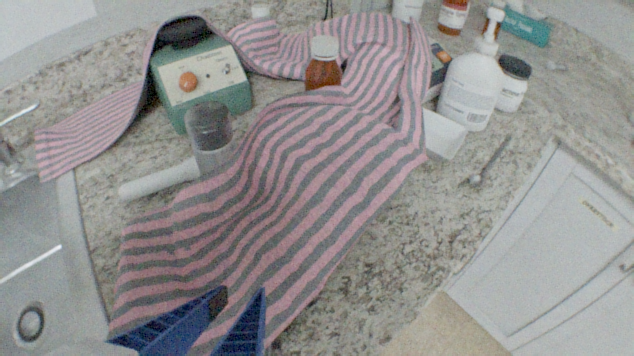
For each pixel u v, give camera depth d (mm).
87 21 437
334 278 274
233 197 261
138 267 243
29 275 404
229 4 581
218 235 280
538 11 749
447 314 1087
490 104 395
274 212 274
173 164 379
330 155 287
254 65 490
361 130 311
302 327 241
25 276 401
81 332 218
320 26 553
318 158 282
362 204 265
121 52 497
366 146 289
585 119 487
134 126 439
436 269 277
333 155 287
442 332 1036
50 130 397
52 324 352
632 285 416
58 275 413
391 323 242
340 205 263
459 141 389
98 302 240
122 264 242
